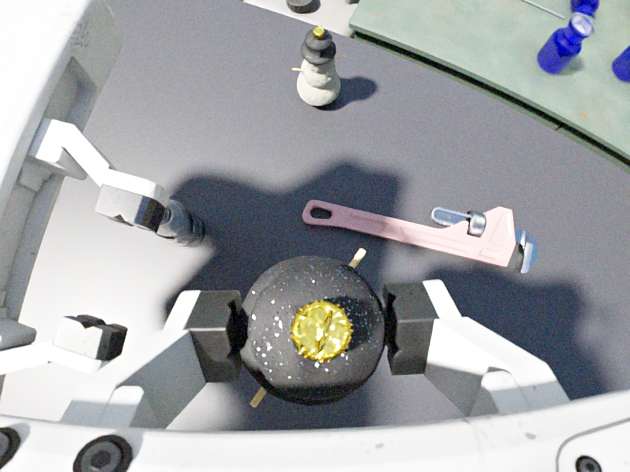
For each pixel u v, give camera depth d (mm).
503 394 56
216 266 399
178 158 422
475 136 423
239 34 453
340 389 68
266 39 450
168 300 393
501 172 415
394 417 368
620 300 385
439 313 78
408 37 579
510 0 597
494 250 379
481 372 67
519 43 578
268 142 424
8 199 100
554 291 389
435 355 79
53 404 372
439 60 581
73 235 407
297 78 439
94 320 112
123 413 56
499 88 574
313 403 82
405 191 412
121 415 56
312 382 67
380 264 397
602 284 389
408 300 83
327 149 422
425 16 587
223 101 435
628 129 549
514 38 580
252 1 900
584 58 574
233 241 404
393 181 414
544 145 421
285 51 447
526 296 389
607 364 372
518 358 63
